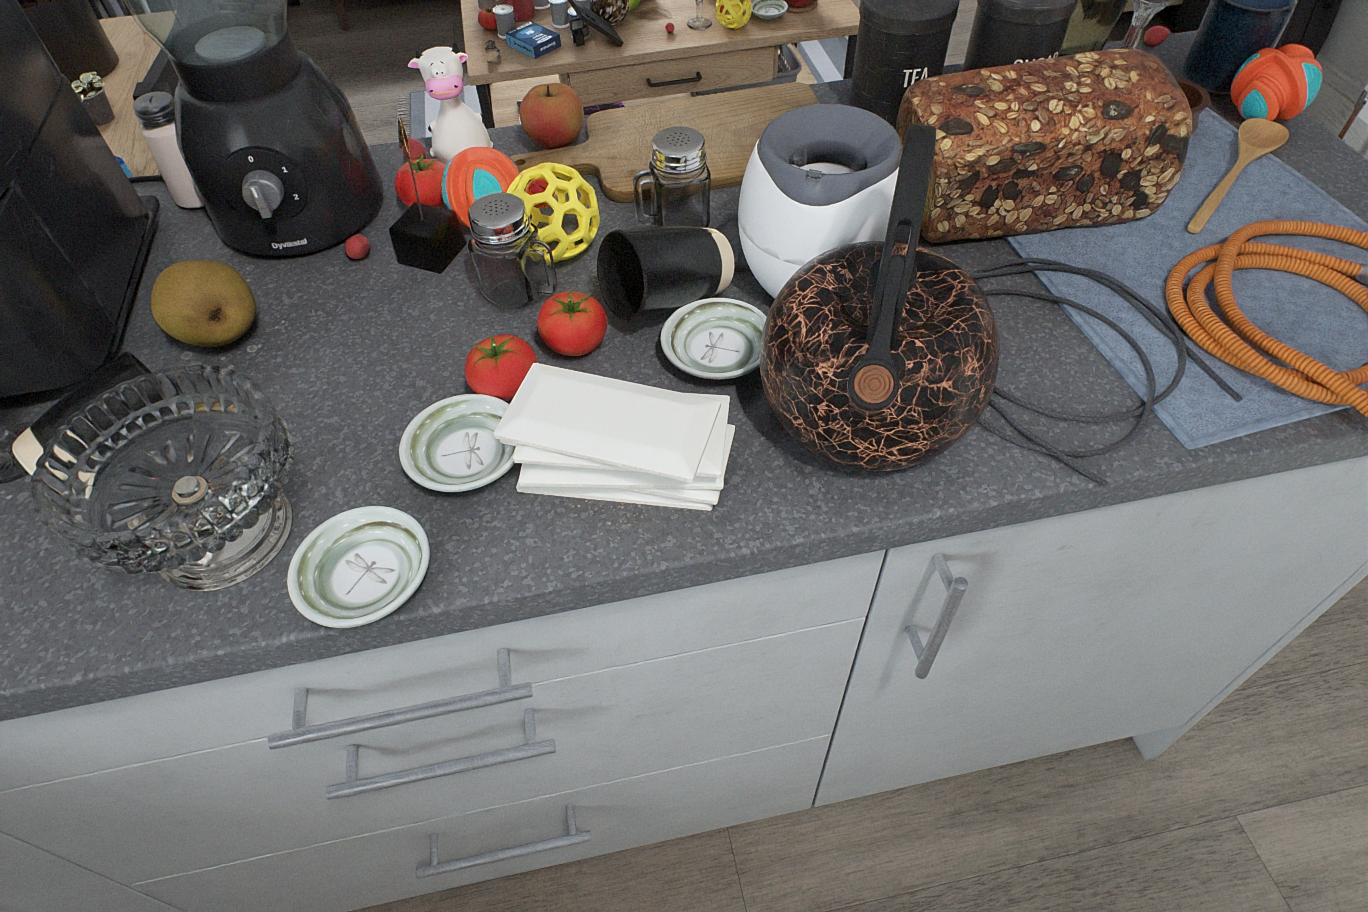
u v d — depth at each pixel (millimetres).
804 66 2576
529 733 770
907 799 1375
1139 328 733
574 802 1007
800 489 644
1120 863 1305
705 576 627
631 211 871
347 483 663
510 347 688
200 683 640
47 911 938
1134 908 1266
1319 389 664
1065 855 1315
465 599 595
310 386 731
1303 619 1022
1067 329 741
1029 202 782
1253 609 963
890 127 688
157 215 896
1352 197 843
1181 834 1327
